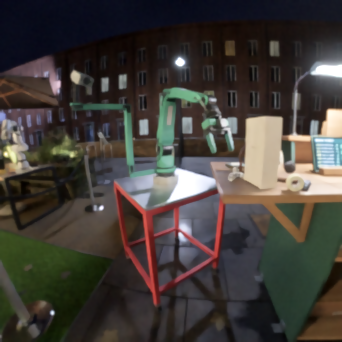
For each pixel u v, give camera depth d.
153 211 0.736
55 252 1.418
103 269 1.264
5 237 1.570
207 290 1.043
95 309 0.889
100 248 1.531
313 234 0.596
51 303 0.894
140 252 1.499
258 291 0.980
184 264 1.328
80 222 2.025
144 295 1.020
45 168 2.167
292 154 0.805
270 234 1.031
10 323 0.701
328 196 0.417
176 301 0.970
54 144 2.927
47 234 1.696
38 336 0.668
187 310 0.899
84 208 2.460
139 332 0.764
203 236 1.735
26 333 0.666
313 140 0.644
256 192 0.478
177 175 1.071
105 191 3.271
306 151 0.887
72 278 1.125
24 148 2.160
